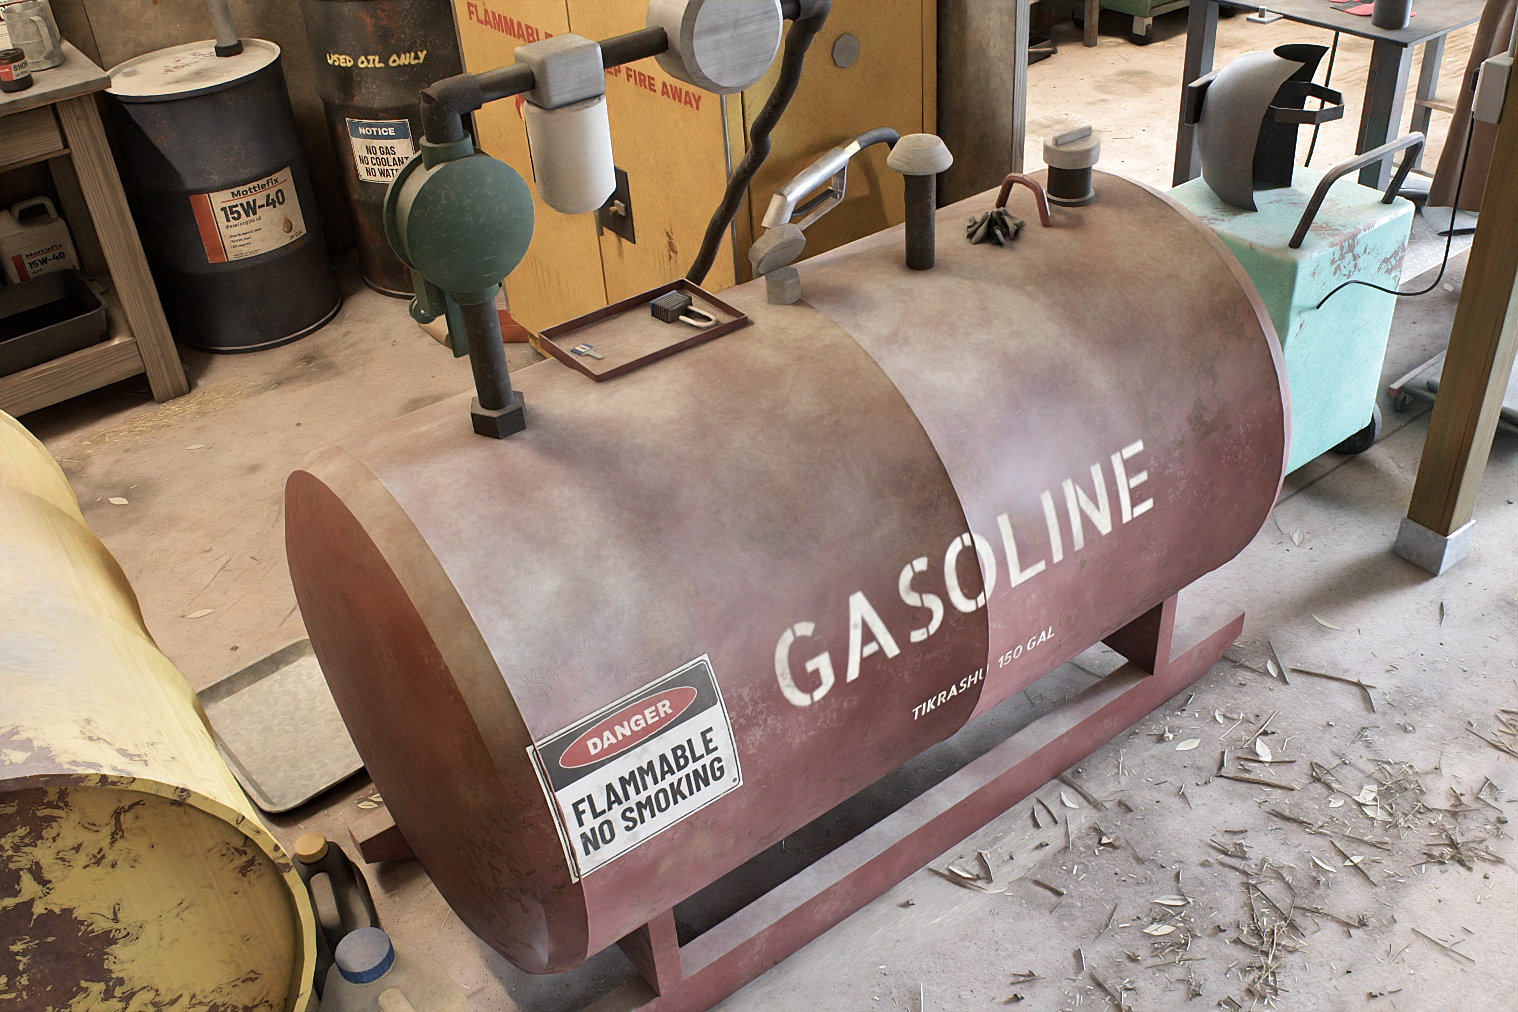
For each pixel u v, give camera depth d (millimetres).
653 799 1602
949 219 2136
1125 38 5629
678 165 2623
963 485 1809
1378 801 2247
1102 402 1934
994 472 1835
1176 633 2475
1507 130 2253
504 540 1570
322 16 3598
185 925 1237
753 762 1682
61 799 1106
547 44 1527
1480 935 2022
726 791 1670
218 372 3738
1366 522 2869
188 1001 1277
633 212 2843
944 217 2152
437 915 2186
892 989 2023
